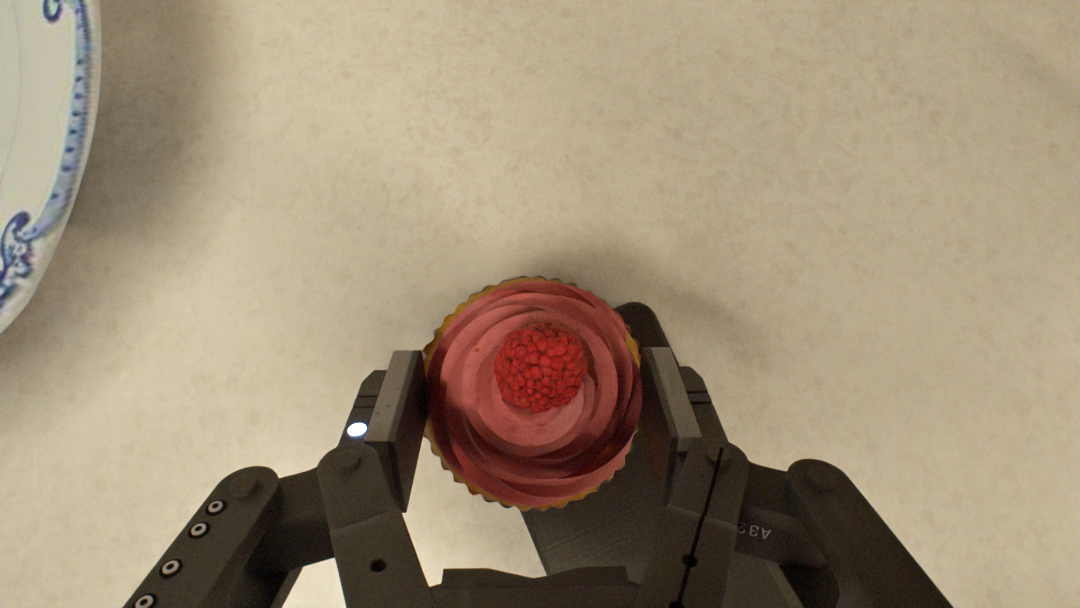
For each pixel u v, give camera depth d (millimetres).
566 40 239
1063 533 209
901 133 233
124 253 224
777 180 230
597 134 232
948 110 234
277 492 116
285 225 226
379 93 235
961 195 229
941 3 242
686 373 155
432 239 226
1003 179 230
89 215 227
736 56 238
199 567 101
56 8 180
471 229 226
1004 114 234
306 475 126
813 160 231
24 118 179
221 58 237
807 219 227
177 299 222
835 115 234
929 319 221
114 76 236
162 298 222
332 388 217
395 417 135
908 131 233
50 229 166
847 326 221
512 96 235
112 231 226
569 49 238
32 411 215
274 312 221
